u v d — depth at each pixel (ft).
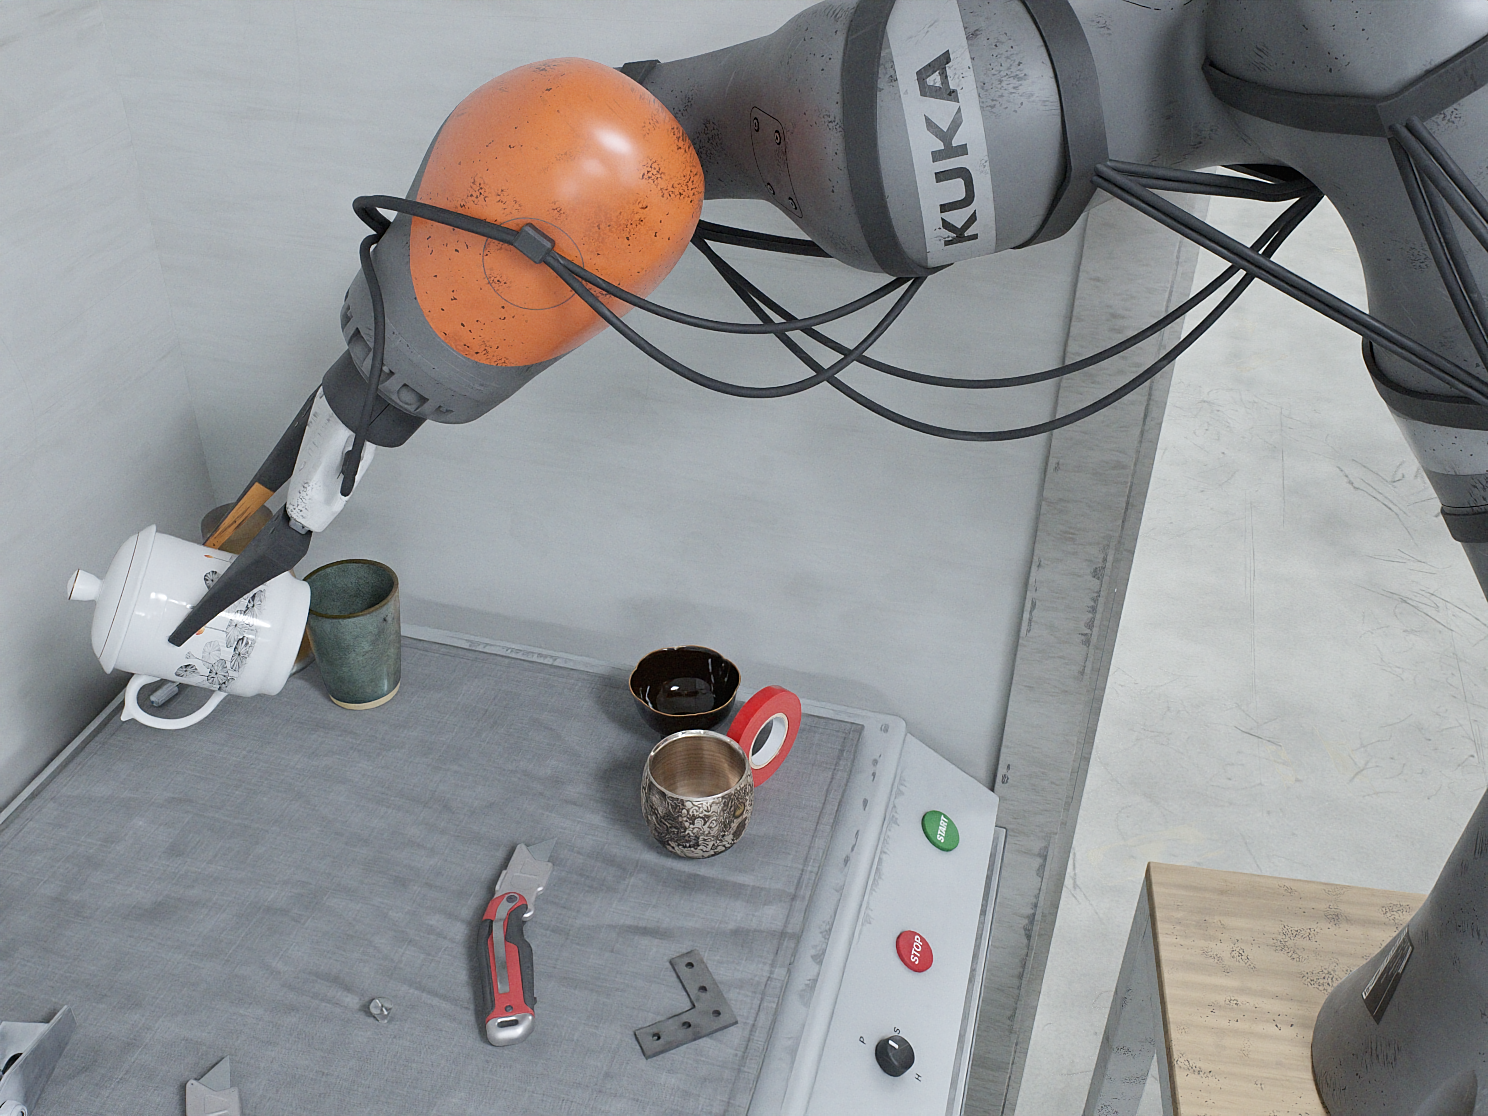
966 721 3.925
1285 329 13.058
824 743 3.517
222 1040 2.775
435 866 3.160
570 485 3.844
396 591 3.470
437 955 2.955
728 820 3.069
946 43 2.048
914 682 3.898
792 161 2.201
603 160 2.092
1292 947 3.532
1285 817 7.834
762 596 3.876
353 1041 2.778
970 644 3.776
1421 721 8.523
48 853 3.173
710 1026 2.804
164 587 2.670
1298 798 7.959
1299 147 2.078
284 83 3.407
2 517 3.388
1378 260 2.111
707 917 3.051
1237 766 8.169
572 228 2.130
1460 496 2.339
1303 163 2.107
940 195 2.106
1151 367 2.386
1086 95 2.055
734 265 3.352
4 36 3.149
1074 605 3.561
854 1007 3.017
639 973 2.925
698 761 3.267
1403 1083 2.964
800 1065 2.802
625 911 3.061
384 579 3.568
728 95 2.369
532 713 3.592
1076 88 2.048
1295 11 1.935
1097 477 3.347
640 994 2.882
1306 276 14.086
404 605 4.263
